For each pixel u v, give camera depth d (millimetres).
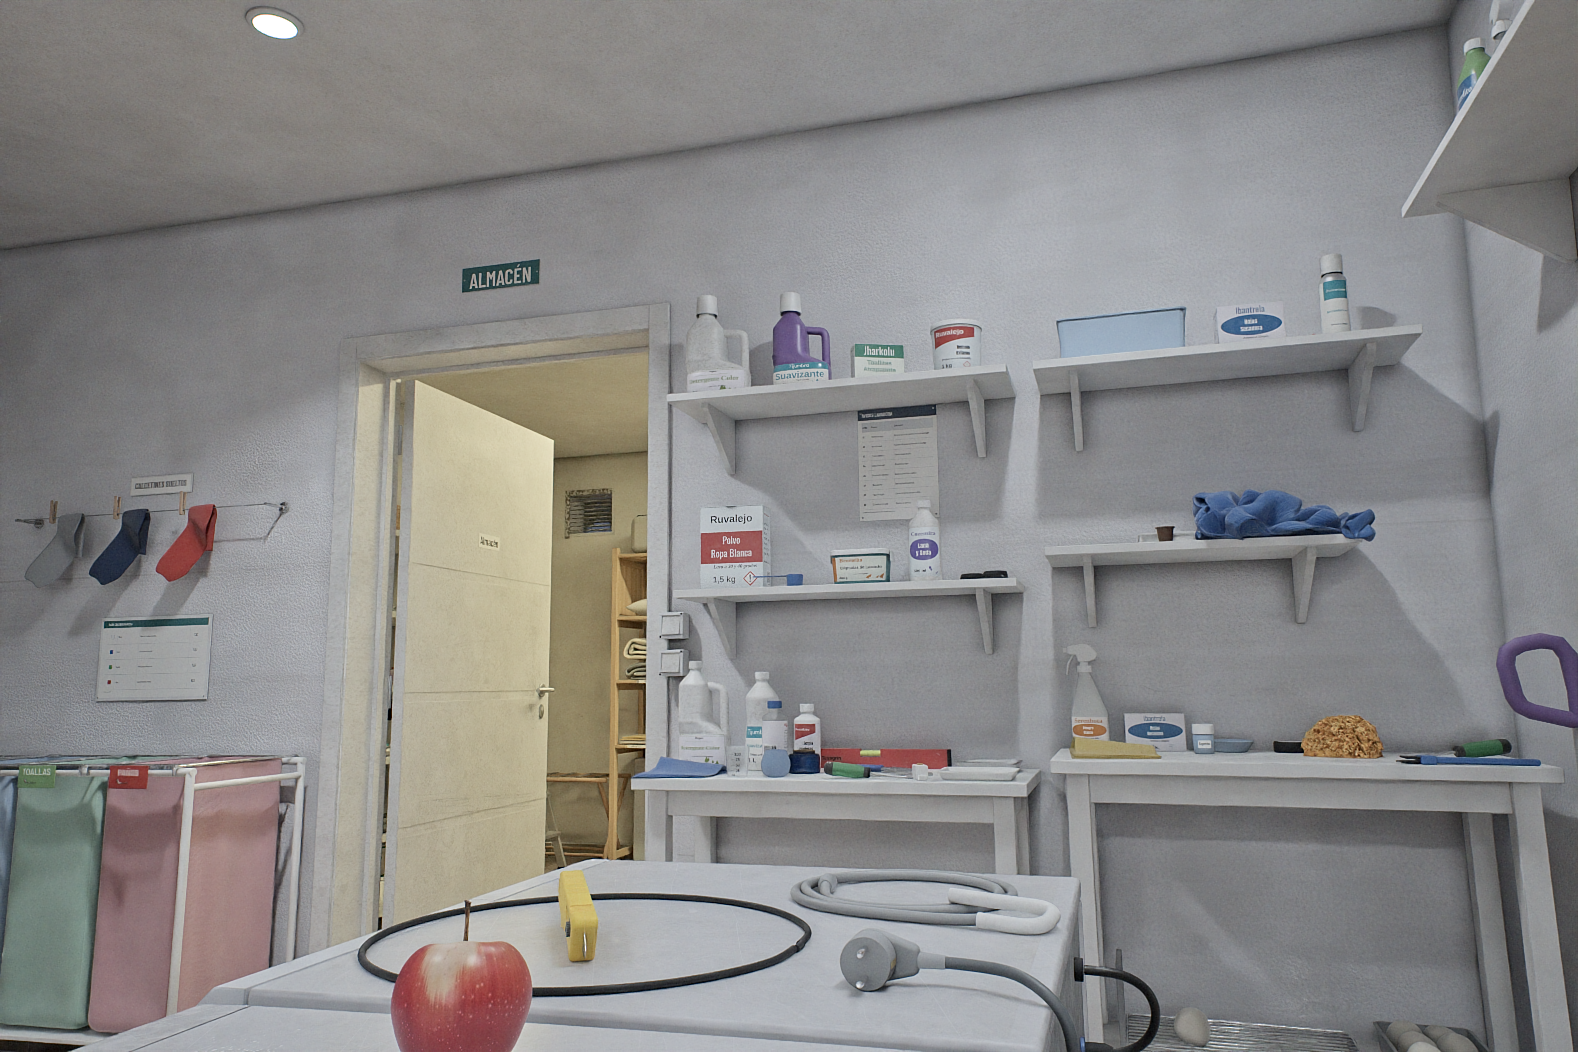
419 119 3048
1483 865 2366
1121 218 2839
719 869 1292
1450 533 2532
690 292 3161
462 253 3400
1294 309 2691
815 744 2729
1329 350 2489
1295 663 2586
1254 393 2691
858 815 2468
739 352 3093
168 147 3205
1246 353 2501
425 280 3426
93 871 2984
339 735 3285
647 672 3029
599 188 3293
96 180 3410
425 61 2771
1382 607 2551
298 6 2553
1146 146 2846
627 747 6609
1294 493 2635
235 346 3600
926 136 3020
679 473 3096
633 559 6926
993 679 2775
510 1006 611
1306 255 2700
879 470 2931
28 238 3840
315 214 3579
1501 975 2332
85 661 3597
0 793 3087
